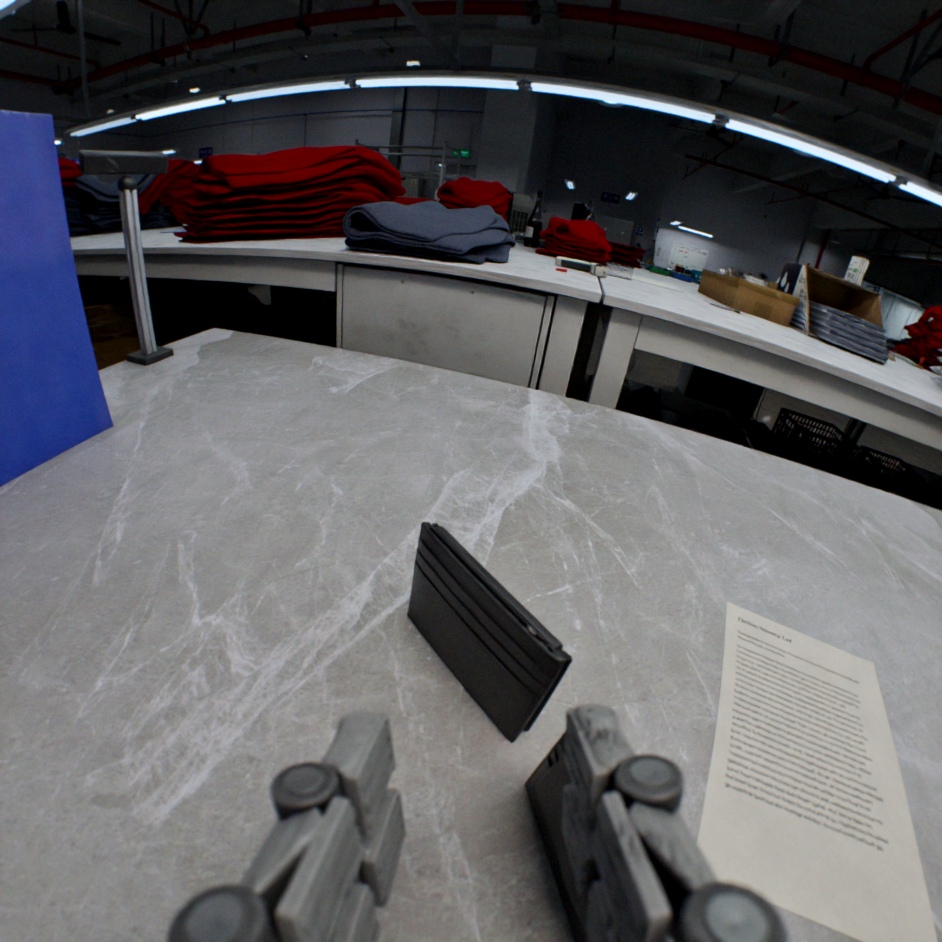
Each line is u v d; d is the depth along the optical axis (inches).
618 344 25.30
